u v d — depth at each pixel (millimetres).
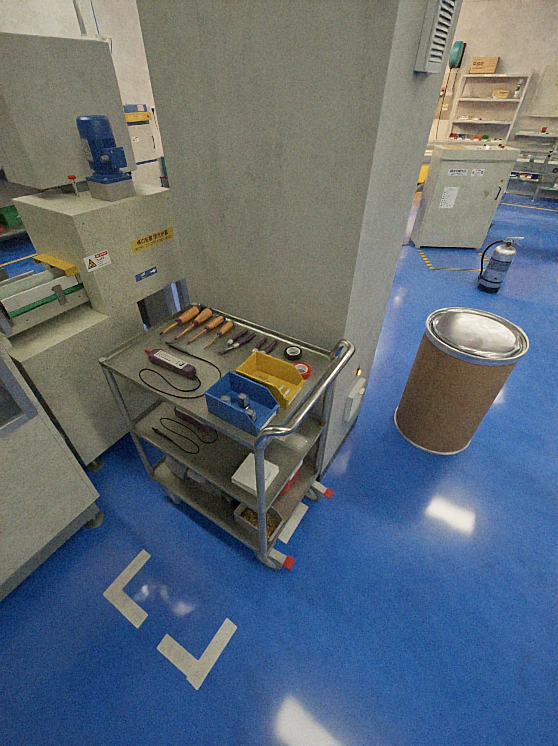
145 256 1484
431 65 784
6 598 1299
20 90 1133
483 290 3190
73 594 1309
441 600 1296
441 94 5786
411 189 1126
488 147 3426
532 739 1022
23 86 1136
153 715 1059
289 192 913
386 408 2057
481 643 1197
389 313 2902
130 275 1455
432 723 1047
